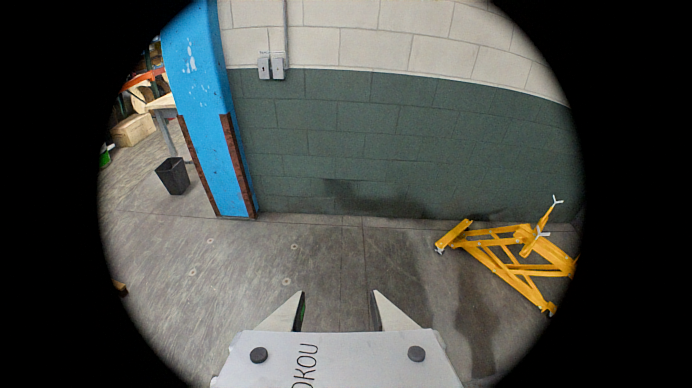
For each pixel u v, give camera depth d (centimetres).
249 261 154.3
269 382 5.6
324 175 169.3
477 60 114.1
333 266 155.0
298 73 123.1
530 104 127.3
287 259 157.7
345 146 153.0
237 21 104.5
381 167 163.5
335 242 172.2
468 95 127.5
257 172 168.9
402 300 136.9
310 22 106.0
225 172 155.0
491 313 129.0
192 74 111.5
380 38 110.4
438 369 6.0
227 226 179.5
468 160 157.3
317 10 102.3
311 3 100.1
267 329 10.3
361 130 145.2
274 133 147.8
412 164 161.1
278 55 116.7
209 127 132.6
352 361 6.5
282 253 161.5
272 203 189.7
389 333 7.7
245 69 121.3
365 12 102.5
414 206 188.1
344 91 129.4
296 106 135.8
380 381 5.8
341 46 113.6
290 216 192.8
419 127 142.7
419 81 124.1
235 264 151.4
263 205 191.5
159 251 153.6
